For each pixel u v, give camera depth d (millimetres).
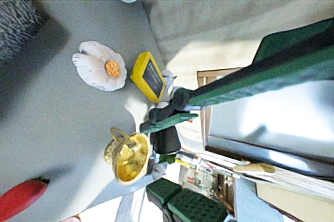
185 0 219
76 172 162
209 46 273
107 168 206
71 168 156
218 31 243
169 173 3289
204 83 384
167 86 338
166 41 295
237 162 1688
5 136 111
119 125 216
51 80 127
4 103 108
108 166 208
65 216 164
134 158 230
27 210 133
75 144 154
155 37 296
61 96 134
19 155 119
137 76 206
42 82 122
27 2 106
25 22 105
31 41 116
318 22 104
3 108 108
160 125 88
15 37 101
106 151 193
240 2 204
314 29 103
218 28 239
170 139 305
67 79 137
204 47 278
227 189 7728
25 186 115
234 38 246
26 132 119
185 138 1381
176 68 366
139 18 231
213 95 50
